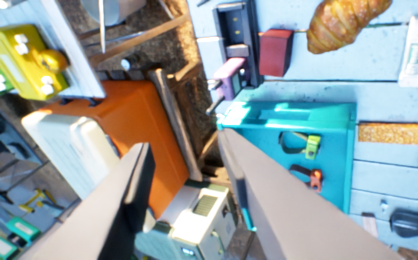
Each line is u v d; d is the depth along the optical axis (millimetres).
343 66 472
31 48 718
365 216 672
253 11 464
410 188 574
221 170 1729
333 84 500
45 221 5793
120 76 1229
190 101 1669
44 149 1085
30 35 711
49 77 768
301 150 601
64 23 668
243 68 500
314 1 427
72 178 1162
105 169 968
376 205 644
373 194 627
